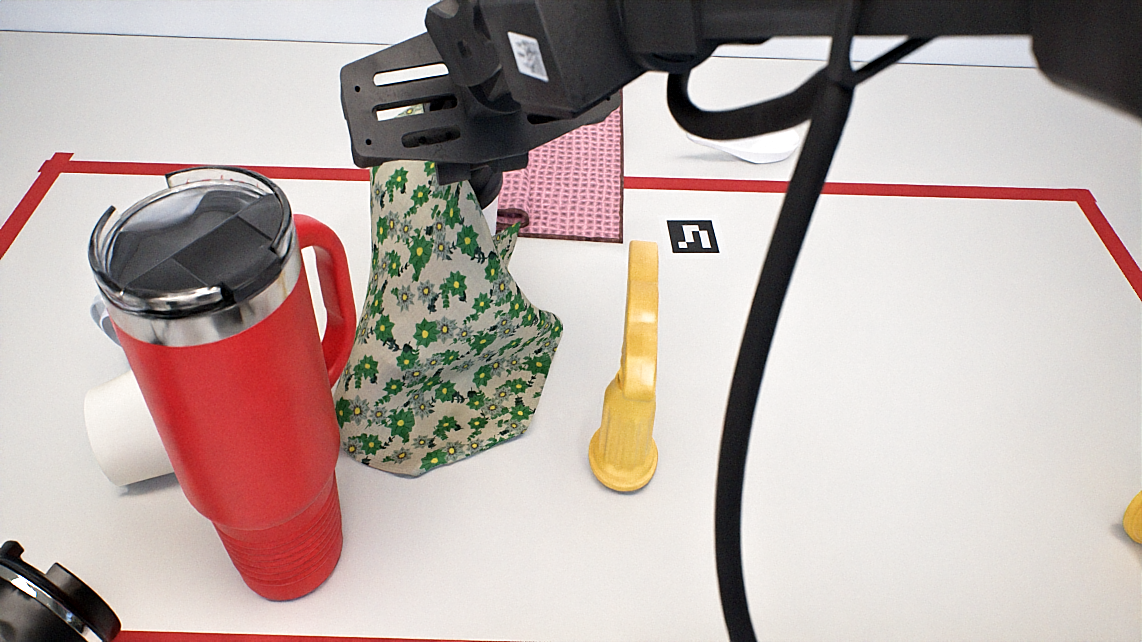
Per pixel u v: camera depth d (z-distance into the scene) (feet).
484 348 1.978
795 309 2.311
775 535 1.830
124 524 1.799
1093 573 1.792
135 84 2.983
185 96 2.940
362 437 1.939
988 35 0.481
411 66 1.402
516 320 1.956
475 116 1.407
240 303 1.168
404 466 1.900
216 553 1.760
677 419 2.038
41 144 2.721
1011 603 1.739
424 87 1.406
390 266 1.889
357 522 1.820
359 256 2.402
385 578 1.733
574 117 0.853
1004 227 2.585
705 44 0.720
